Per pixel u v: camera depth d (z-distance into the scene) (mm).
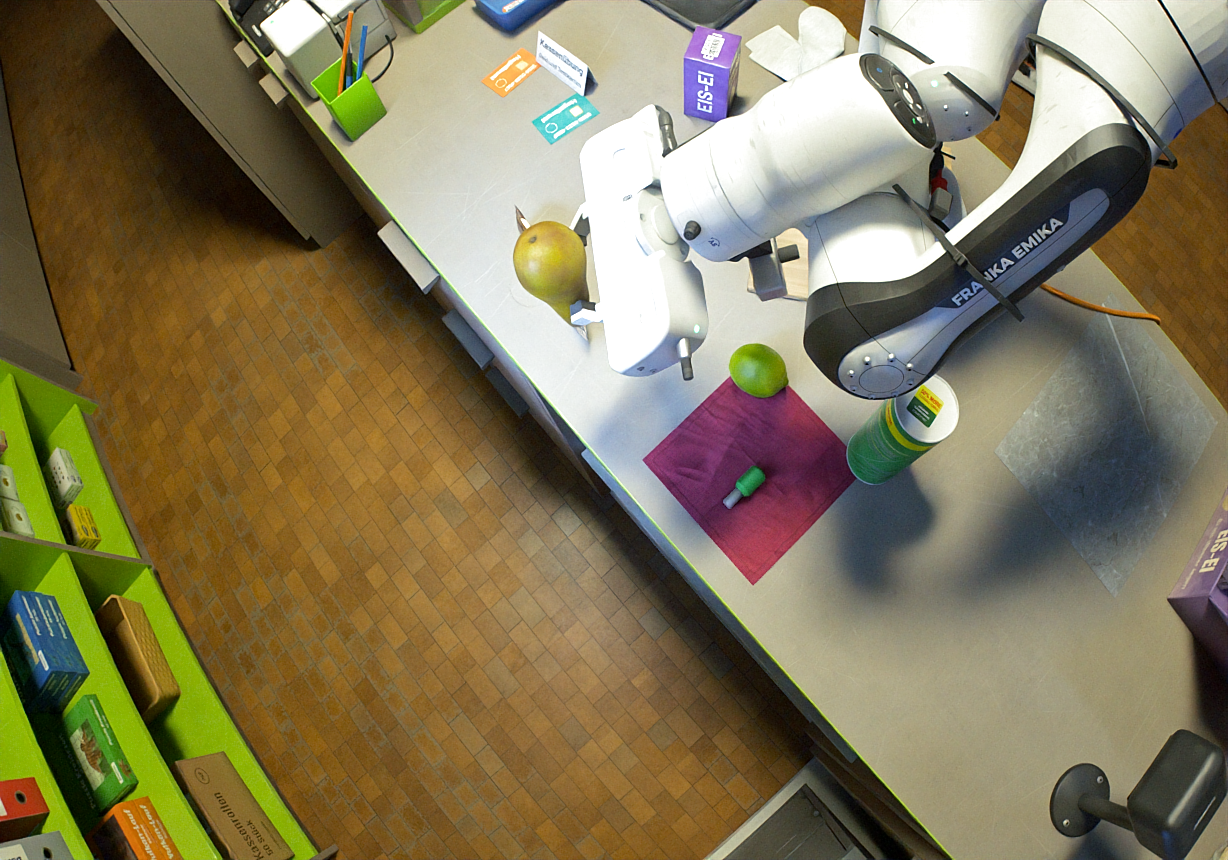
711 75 809
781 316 818
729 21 944
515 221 879
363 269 1985
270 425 1884
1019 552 724
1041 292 800
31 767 893
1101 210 304
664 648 1652
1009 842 639
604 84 927
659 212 510
